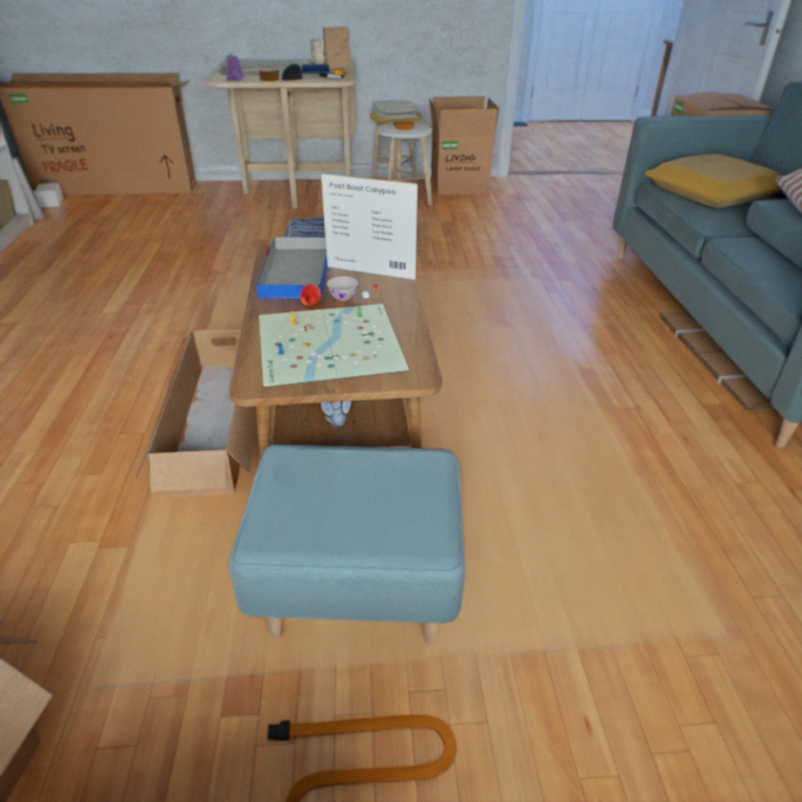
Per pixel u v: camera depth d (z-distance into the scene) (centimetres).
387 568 128.6
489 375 243.8
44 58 386.1
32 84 365.5
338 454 155.4
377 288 205.3
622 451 208.3
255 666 146.1
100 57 387.9
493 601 160.9
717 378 242.3
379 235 208.0
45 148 390.8
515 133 544.8
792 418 196.3
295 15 382.2
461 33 394.0
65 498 189.0
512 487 194.3
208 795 124.1
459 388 236.6
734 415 224.5
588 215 385.2
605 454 207.0
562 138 532.3
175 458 179.4
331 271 217.5
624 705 139.4
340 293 196.1
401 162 437.8
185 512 184.8
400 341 180.3
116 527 179.9
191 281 307.7
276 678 143.8
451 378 241.9
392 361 171.3
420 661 147.4
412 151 421.2
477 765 129.0
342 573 129.0
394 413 194.8
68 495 190.0
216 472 180.0
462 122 387.2
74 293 296.5
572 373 245.4
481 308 287.6
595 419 222.0
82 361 249.5
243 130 406.8
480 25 392.2
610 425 219.4
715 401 231.2
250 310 194.4
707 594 163.1
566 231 363.9
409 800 123.7
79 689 141.3
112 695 140.3
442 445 210.1
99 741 132.3
